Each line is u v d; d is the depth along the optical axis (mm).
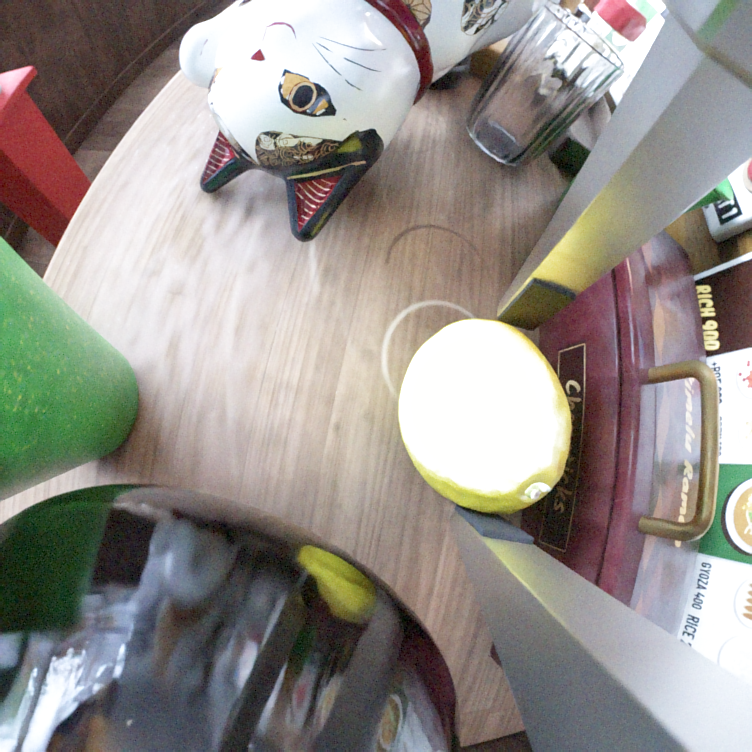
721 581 101
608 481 104
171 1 852
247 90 80
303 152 101
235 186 139
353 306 145
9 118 179
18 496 91
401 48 81
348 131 97
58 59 546
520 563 55
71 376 60
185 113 136
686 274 128
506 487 78
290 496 126
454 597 137
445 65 98
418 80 100
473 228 170
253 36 71
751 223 112
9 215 678
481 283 165
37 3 335
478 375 87
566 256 69
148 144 128
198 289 128
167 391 119
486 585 57
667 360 108
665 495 98
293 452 129
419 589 133
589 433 120
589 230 58
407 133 171
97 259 116
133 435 113
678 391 108
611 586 87
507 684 136
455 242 165
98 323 113
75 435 65
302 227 121
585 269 71
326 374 138
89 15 538
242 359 129
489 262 169
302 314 139
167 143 132
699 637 99
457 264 163
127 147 125
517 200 185
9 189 247
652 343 107
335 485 132
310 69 76
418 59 90
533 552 64
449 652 132
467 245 167
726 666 77
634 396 100
